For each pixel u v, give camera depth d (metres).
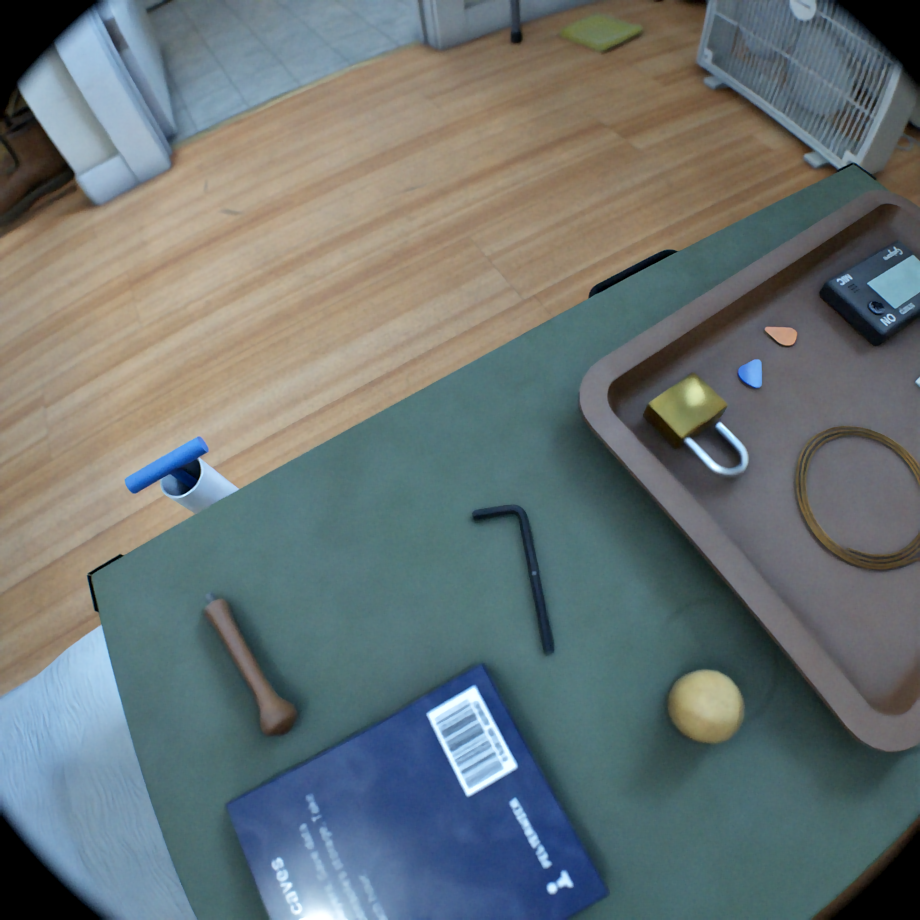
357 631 0.316
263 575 0.337
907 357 0.359
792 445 0.338
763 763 0.262
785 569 0.304
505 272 0.894
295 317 0.896
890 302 0.360
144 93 1.102
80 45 0.838
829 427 0.341
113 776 0.459
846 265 0.402
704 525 0.299
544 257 0.901
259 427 0.803
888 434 0.334
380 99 1.188
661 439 0.349
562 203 0.959
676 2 1.327
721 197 0.934
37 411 0.871
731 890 0.236
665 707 0.281
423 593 0.323
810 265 0.395
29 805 0.441
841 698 0.250
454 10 1.199
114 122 1.009
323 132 1.148
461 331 0.847
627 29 1.226
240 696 0.305
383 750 0.273
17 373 0.921
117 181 1.117
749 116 1.045
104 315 0.958
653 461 0.320
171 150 1.195
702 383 0.343
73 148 1.011
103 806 0.441
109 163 1.076
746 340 0.378
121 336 0.926
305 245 0.976
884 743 0.237
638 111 1.076
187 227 1.046
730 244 0.425
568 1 1.319
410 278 0.910
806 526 0.314
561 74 1.169
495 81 1.177
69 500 0.781
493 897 0.237
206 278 0.967
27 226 1.149
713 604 0.303
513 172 1.012
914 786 0.242
